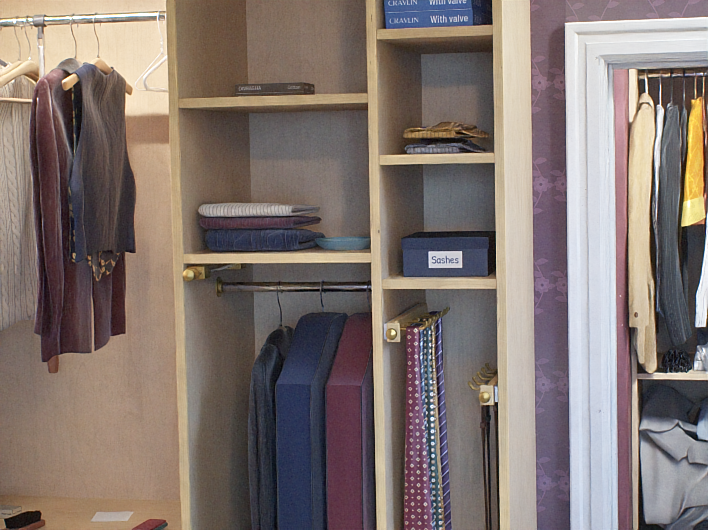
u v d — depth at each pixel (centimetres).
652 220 496.7
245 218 351.1
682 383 551.1
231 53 386.5
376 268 338.5
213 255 347.7
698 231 545.7
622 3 378.9
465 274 341.8
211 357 369.3
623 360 482.7
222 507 377.3
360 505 340.8
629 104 496.2
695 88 512.6
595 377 385.4
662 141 489.7
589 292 384.1
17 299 390.2
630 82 495.5
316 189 399.0
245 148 398.2
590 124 380.8
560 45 383.0
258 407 351.5
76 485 420.6
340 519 341.9
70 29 410.6
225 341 380.4
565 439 390.5
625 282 480.8
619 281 481.1
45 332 363.7
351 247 349.2
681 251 503.6
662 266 488.7
